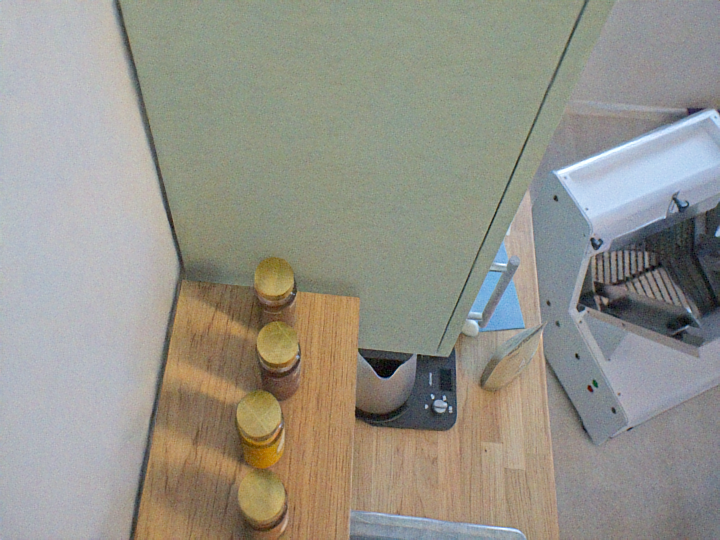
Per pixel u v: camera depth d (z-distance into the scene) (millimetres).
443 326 889
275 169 661
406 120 587
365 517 1372
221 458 725
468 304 838
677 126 2138
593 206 2057
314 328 794
